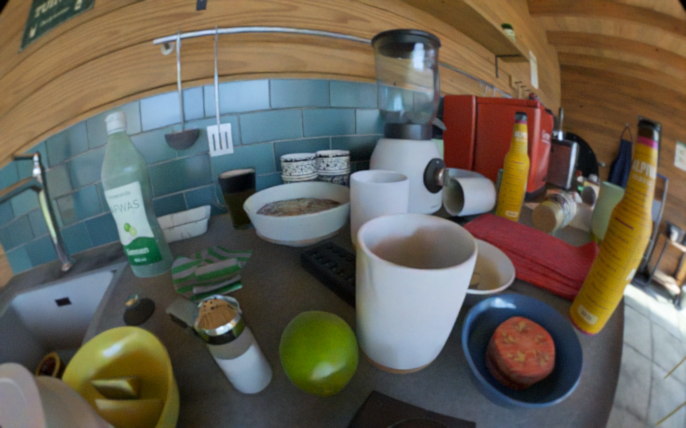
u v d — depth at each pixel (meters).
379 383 0.145
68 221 0.260
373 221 0.164
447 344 0.172
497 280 0.219
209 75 0.369
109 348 0.105
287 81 0.451
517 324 0.138
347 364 0.125
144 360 0.121
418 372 0.150
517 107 0.441
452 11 0.495
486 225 0.350
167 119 0.349
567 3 0.545
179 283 0.241
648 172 0.063
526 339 0.122
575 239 0.310
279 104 0.464
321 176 0.483
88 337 0.125
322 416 0.120
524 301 0.158
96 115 0.246
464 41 0.673
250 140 0.461
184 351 0.158
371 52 0.527
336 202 0.402
